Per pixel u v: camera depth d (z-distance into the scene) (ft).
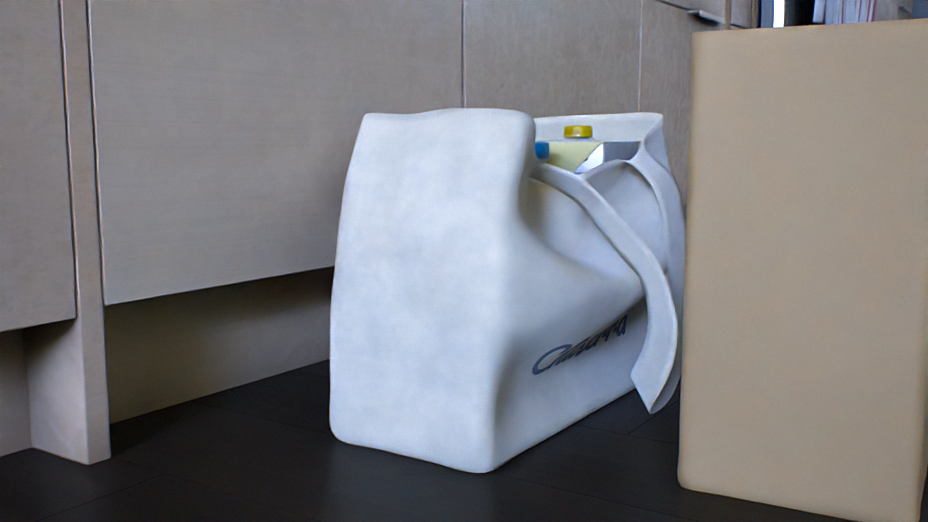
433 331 2.101
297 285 2.976
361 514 1.839
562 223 2.462
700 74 1.850
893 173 1.698
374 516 1.830
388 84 2.930
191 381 2.639
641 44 4.568
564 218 2.463
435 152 2.153
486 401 2.029
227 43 2.367
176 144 2.256
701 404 1.930
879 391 1.754
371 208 2.217
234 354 2.770
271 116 2.515
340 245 2.245
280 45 2.524
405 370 2.159
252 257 2.494
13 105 1.903
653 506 1.877
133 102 2.145
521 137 2.088
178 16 2.233
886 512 1.768
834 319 1.780
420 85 3.073
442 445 2.089
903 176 1.689
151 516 1.831
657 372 2.359
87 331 2.087
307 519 1.816
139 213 2.181
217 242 2.388
